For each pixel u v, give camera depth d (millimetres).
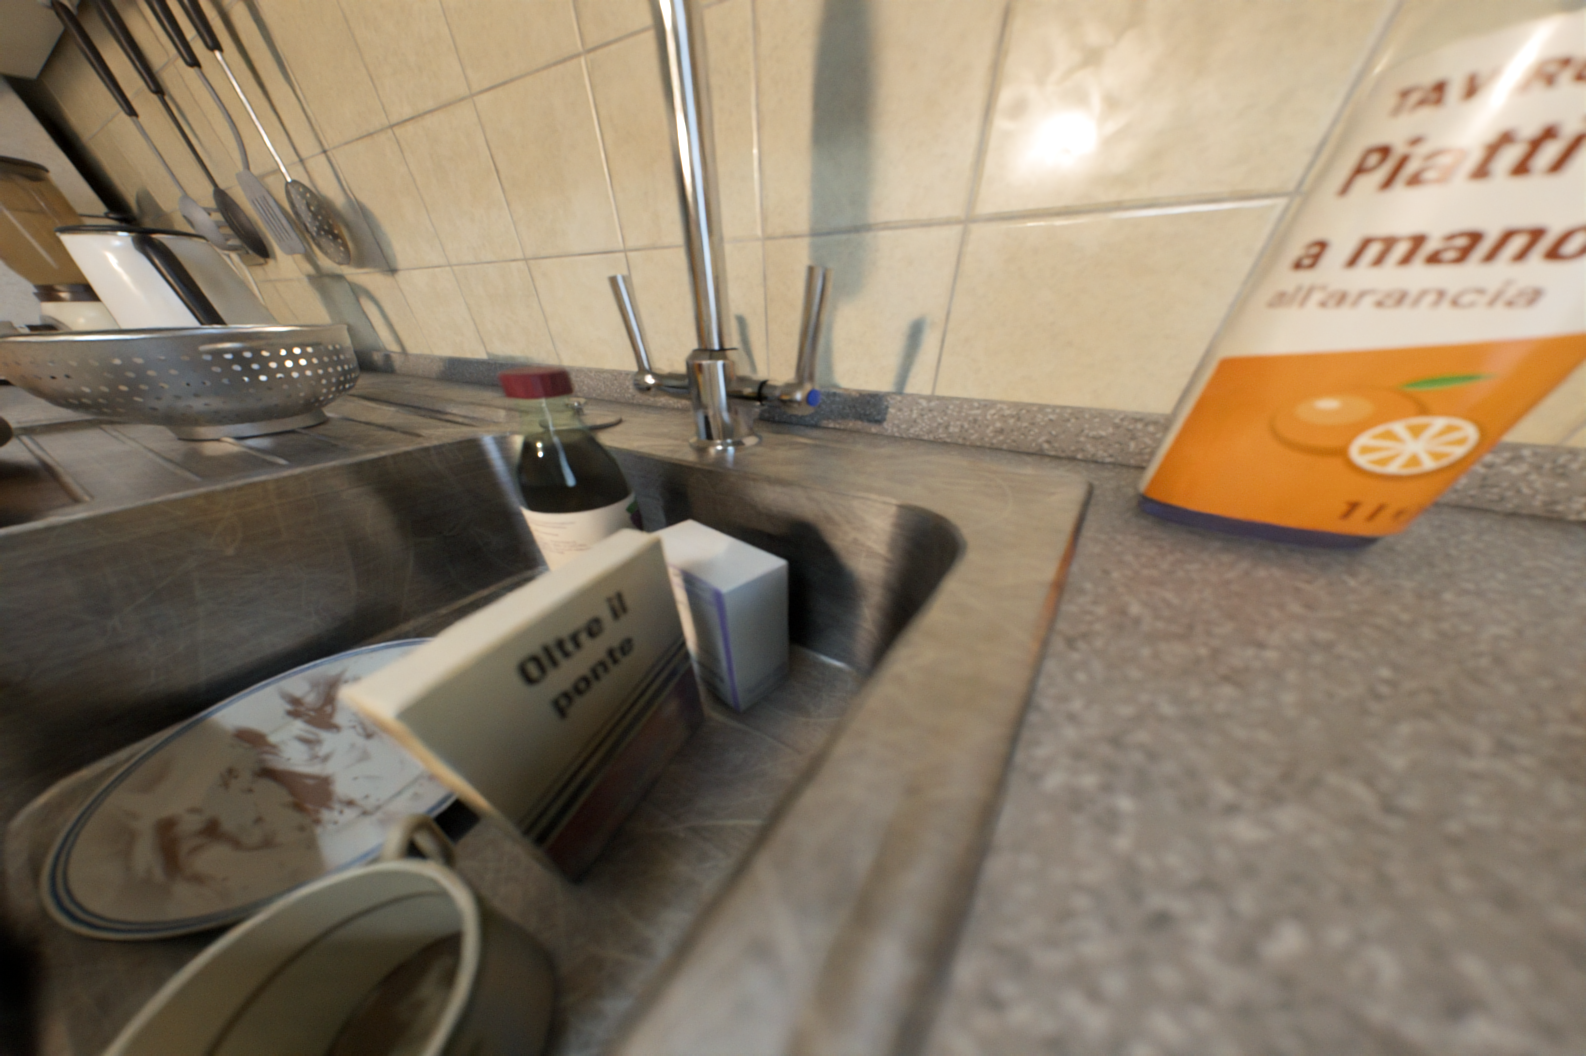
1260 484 186
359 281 688
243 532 293
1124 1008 71
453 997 121
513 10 353
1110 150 242
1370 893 84
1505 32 114
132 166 852
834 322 368
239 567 296
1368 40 190
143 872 209
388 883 156
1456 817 96
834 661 338
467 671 131
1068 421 300
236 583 297
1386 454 164
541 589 162
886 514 253
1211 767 107
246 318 609
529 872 217
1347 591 170
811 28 273
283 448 371
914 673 133
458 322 623
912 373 360
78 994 180
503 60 379
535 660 153
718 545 269
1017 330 309
